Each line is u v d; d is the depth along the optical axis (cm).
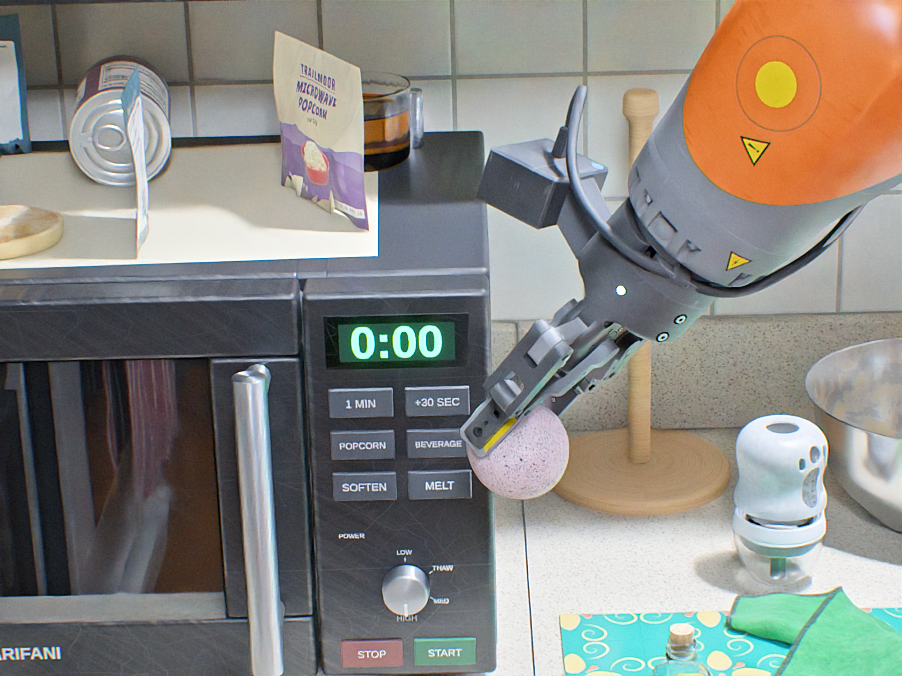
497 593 159.5
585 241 119.3
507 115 178.9
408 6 175.6
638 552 165.3
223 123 179.2
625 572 162.2
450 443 138.4
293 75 151.1
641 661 148.8
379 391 137.1
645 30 176.3
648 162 113.4
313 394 137.5
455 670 144.8
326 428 138.3
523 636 153.2
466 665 144.7
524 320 185.7
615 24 176.1
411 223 147.7
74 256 142.6
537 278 184.2
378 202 152.5
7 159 165.6
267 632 136.9
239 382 130.8
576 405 186.6
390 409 137.6
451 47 176.9
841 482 166.1
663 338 117.4
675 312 116.1
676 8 175.6
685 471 175.8
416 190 155.0
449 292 135.1
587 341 117.1
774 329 184.0
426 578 141.7
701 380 185.8
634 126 166.9
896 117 105.2
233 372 136.9
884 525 168.6
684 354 184.9
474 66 177.4
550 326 115.5
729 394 186.2
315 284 136.7
